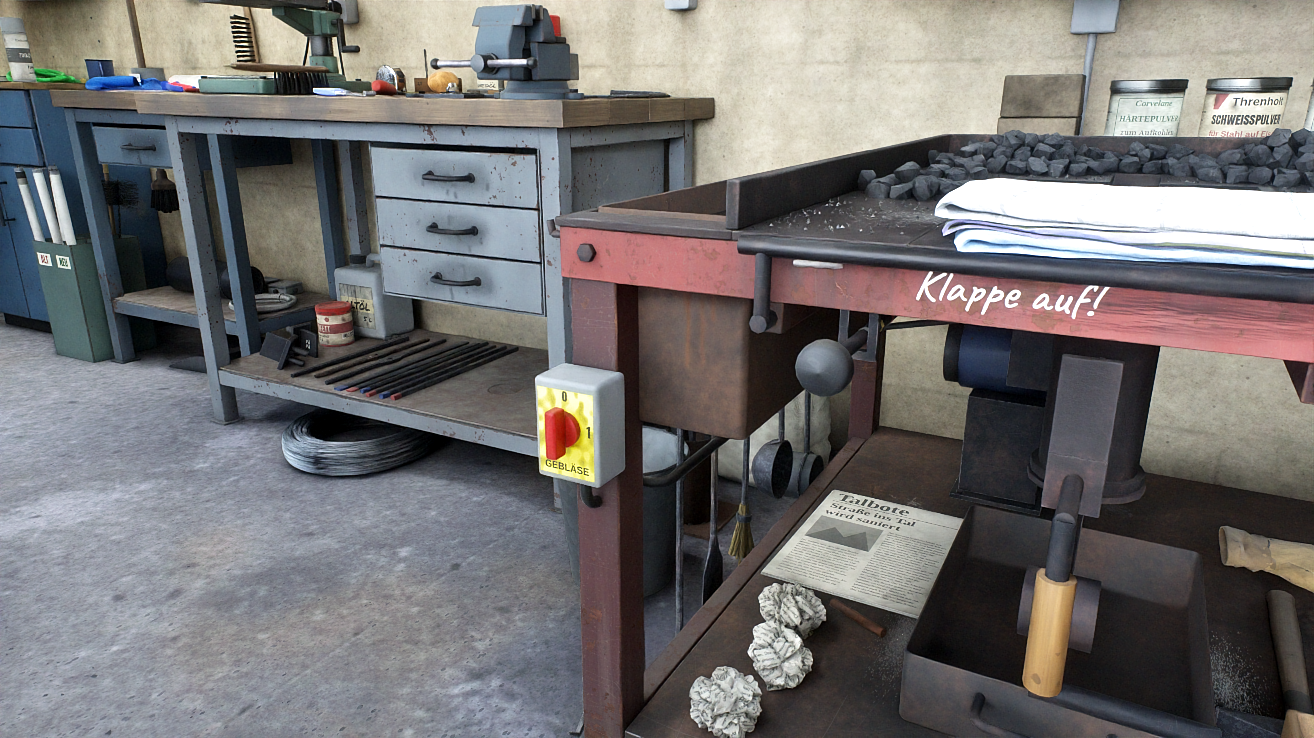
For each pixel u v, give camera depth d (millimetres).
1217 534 1369
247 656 1475
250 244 3209
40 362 3041
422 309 2889
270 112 2016
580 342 835
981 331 1420
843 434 2289
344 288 2708
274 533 1877
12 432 2432
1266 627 1137
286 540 1848
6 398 2694
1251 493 1507
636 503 897
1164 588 1178
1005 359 1398
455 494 2053
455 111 1767
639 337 850
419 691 1386
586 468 806
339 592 1657
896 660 1063
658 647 1492
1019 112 1414
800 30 2071
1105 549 1200
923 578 1231
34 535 1878
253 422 2498
